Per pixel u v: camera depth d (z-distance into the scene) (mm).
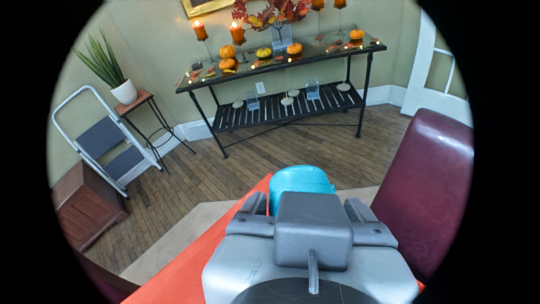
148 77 1610
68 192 1158
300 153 1581
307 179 169
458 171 251
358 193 1220
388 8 1180
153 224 1436
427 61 1185
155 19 1267
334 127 1693
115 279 477
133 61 1479
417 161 305
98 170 1481
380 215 415
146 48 1422
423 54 1174
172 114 1915
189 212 1434
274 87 1692
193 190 1582
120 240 1394
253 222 112
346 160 1425
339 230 69
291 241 73
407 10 1146
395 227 390
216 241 459
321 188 166
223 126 1535
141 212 1547
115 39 1312
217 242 457
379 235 94
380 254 80
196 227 1332
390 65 1503
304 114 1394
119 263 1253
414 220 344
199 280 403
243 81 1652
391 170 357
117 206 1484
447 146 259
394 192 363
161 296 390
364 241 91
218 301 74
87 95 1331
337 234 69
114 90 1262
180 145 2064
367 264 75
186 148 2001
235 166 1656
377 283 64
